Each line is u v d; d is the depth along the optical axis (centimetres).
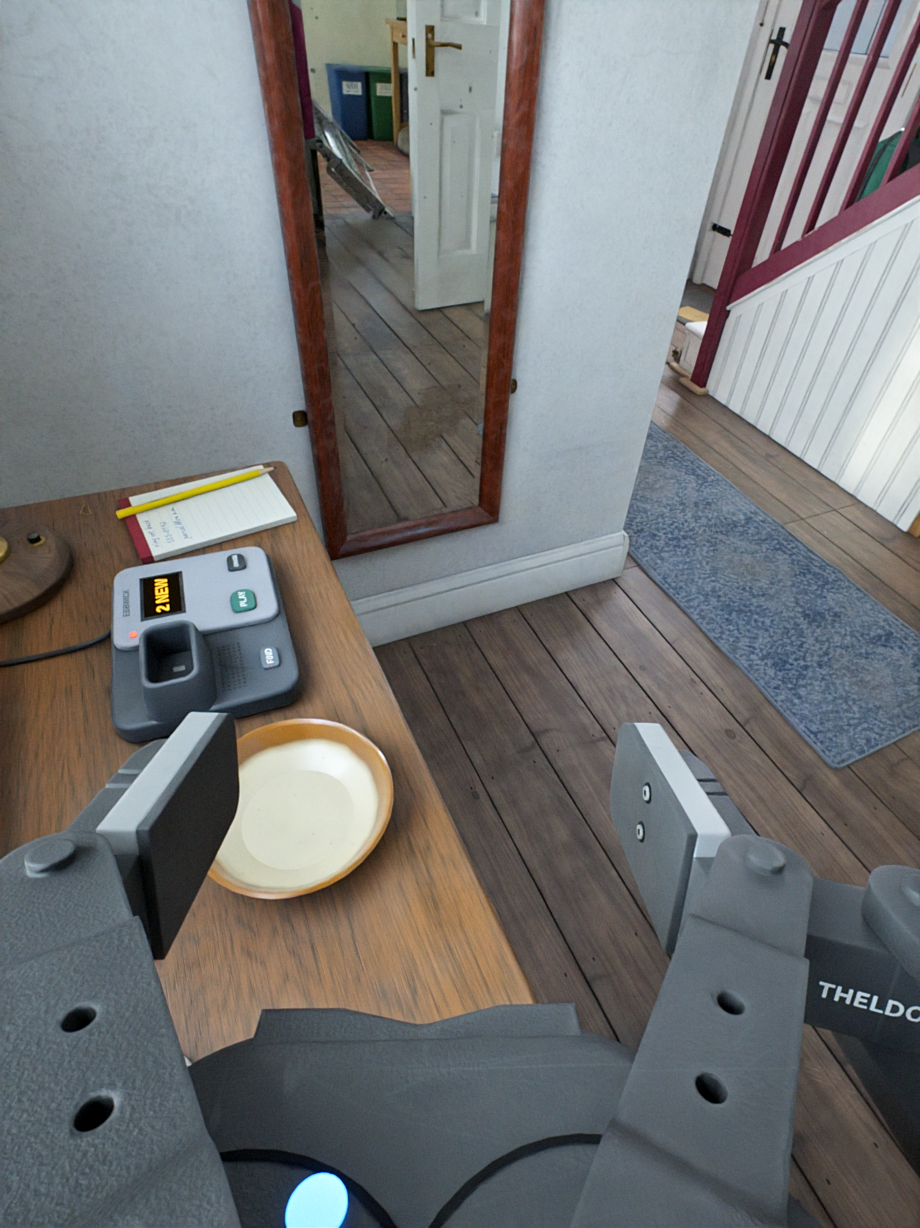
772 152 220.8
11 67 74.2
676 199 120.4
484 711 150.7
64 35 74.3
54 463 102.8
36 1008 5.4
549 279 119.8
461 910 40.1
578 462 154.2
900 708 160.4
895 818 138.9
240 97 83.9
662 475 228.5
